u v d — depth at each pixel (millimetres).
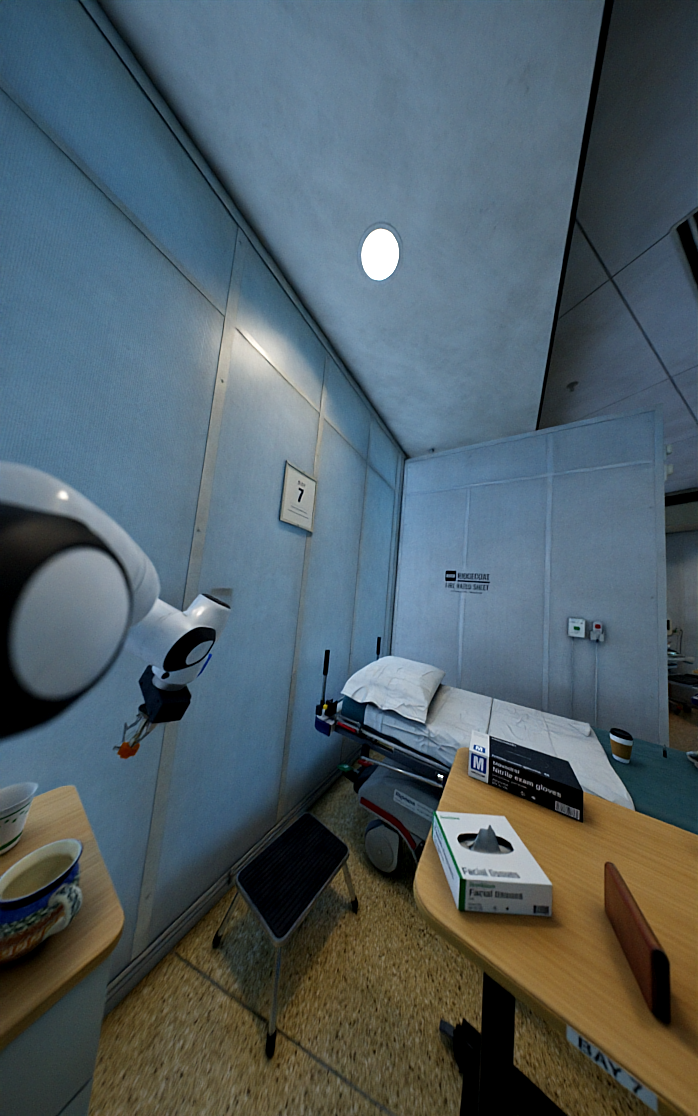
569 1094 676
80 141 641
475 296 1213
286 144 843
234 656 1049
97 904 408
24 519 99
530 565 1926
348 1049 712
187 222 852
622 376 2122
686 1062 268
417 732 1120
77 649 106
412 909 1044
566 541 1826
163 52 712
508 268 1101
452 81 715
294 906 839
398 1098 650
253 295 1072
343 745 1784
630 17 848
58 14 604
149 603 272
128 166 720
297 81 736
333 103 764
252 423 1088
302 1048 707
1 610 84
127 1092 626
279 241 1083
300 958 878
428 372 1645
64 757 650
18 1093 308
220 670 999
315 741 1520
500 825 483
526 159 829
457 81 715
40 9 582
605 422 1787
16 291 566
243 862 1102
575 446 1864
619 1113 657
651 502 1616
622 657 1604
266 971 841
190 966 837
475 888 384
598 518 1747
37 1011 311
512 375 1611
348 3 632
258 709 1160
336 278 1193
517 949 343
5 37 544
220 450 971
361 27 657
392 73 712
